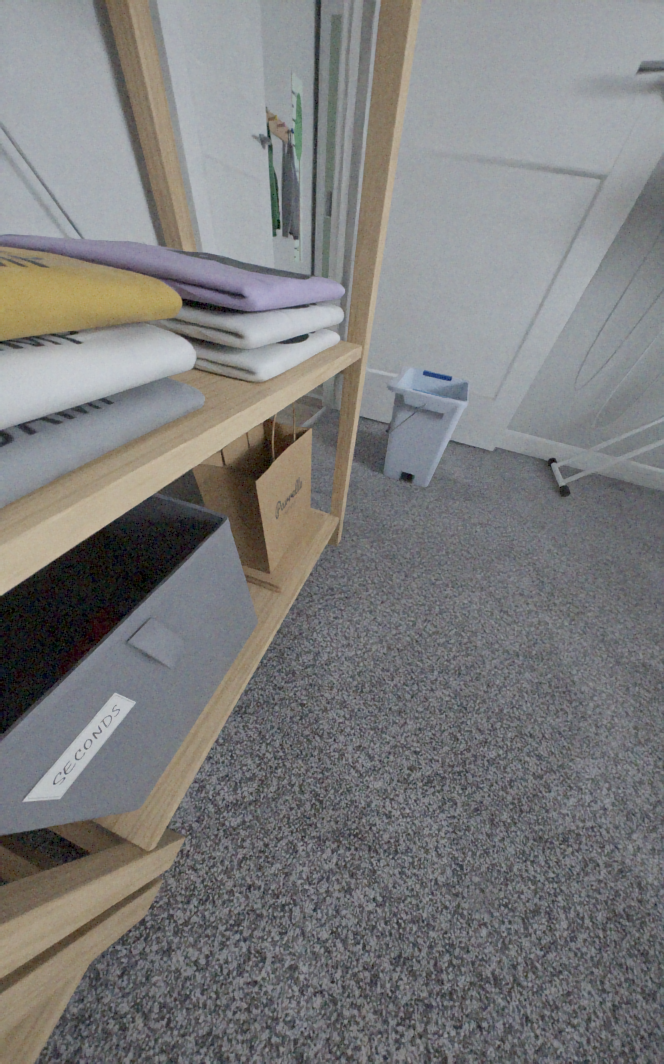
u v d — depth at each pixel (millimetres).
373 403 1432
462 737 522
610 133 735
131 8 289
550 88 718
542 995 339
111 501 139
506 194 862
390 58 263
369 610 687
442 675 598
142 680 251
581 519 1099
